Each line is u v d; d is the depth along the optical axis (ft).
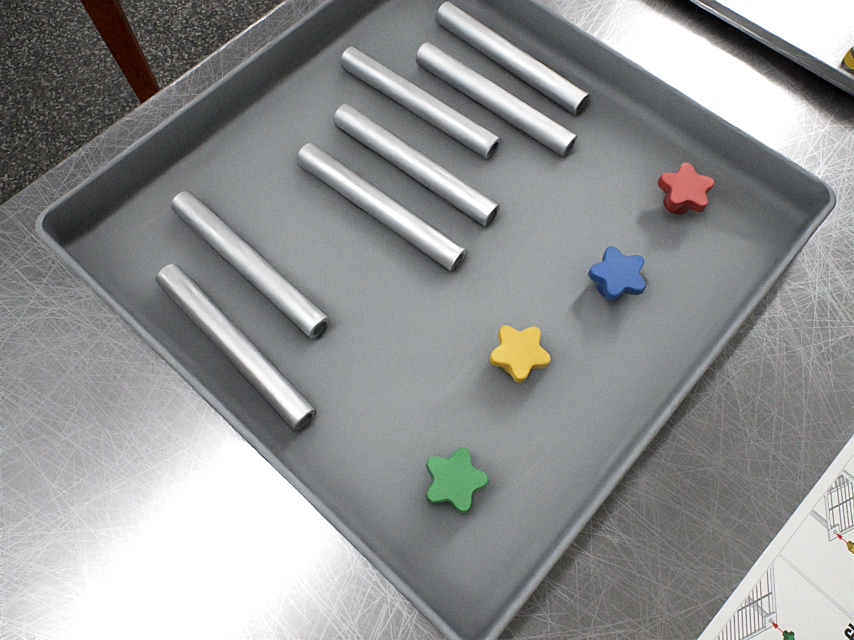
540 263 1.210
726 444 1.097
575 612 0.994
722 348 1.060
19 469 1.067
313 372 1.123
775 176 1.238
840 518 1.051
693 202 1.198
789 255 1.125
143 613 0.987
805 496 1.066
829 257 1.238
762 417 1.116
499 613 0.955
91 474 1.065
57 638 0.972
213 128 1.309
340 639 0.976
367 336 1.150
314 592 1.000
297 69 1.378
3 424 1.095
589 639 0.980
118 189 1.228
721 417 1.115
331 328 1.155
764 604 1.000
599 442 1.082
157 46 5.264
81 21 5.356
